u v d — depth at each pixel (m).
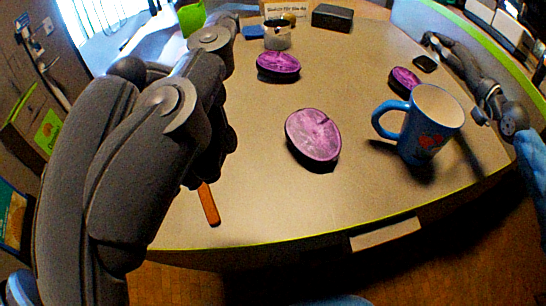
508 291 0.494
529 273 0.466
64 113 1.260
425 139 0.230
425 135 0.225
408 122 0.249
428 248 0.846
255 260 0.408
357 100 0.378
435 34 0.271
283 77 0.397
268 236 0.241
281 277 0.835
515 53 0.245
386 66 0.459
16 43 0.424
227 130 0.103
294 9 0.588
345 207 0.259
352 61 0.464
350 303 0.615
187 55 0.066
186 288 0.787
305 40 0.527
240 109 0.367
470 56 0.228
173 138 0.053
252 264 0.503
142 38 2.563
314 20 0.570
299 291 0.794
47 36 0.810
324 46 0.507
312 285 0.807
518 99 0.234
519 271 0.537
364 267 0.837
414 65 0.475
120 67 0.053
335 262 0.865
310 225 0.248
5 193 0.434
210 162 0.090
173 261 0.342
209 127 0.072
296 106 0.368
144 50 2.237
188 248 0.230
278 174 0.291
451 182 0.269
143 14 3.778
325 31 0.571
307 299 0.686
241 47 0.509
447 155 0.300
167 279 0.804
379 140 0.322
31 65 0.703
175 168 0.055
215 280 0.822
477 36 0.312
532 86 0.177
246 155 0.310
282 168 0.296
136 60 0.058
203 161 0.089
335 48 0.502
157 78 0.066
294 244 0.274
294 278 0.831
